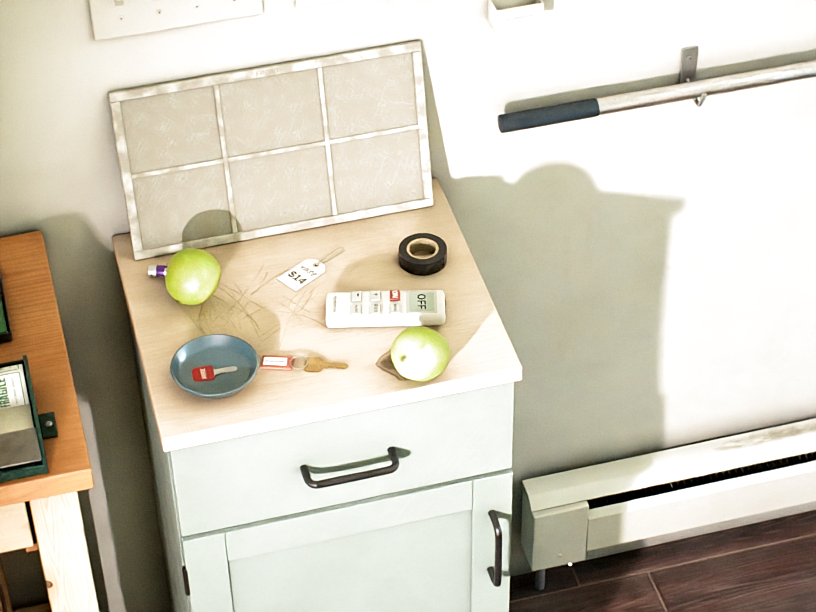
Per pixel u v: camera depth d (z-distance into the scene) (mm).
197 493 2428
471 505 2571
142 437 2877
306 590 2601
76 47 2426
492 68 2613
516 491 3169
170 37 2452
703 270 2959
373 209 2636
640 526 3184
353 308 2479
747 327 3064
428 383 2409
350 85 2552
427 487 2535
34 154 2511
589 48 2634
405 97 2579
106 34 2418
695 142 2791
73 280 2658
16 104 2456
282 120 2550
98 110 2494
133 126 2503
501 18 2527
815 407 3229
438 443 2484
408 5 2514
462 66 2599
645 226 2870
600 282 2919
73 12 2394
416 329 2381
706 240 2920
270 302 2521
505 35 2585
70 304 2683
